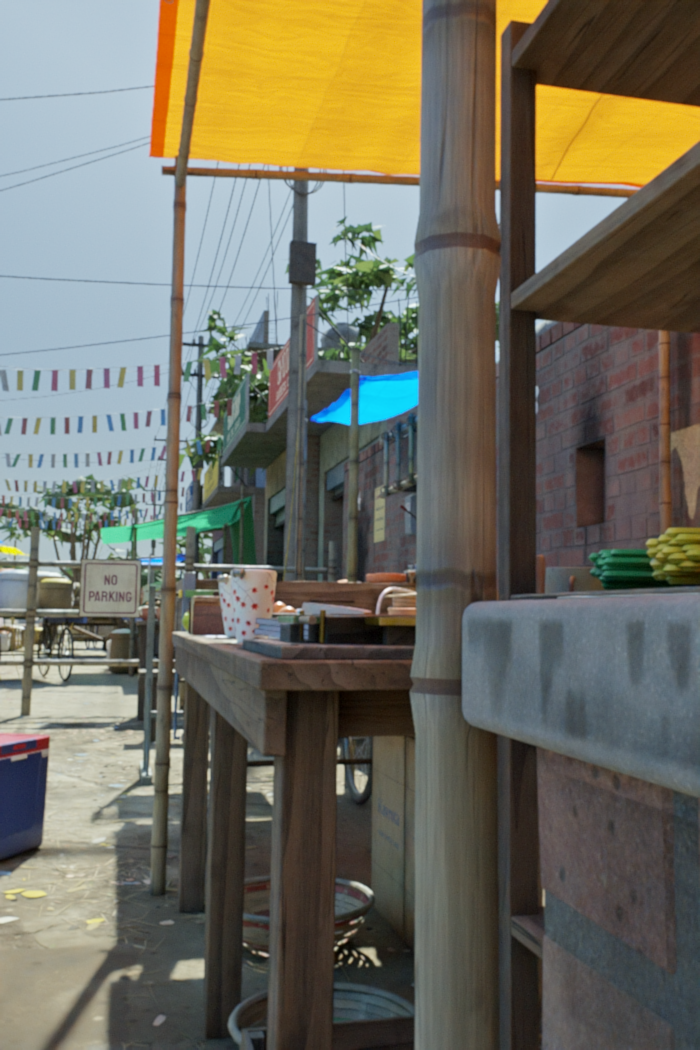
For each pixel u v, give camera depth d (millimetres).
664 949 358
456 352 517
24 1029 2024
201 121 2985
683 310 1192
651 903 367
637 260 1029
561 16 1122
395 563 7173
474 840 497
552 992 448
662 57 1201
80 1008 2127
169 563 3068
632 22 1132
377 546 7694
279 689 1172
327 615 1334
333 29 2525
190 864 2834
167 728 3030
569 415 4470
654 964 368
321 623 1321
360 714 1318
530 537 1175
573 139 3224
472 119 530
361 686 1193
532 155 1219
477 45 534
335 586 3418
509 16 2465
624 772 333
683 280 1088
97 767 5455
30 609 8246
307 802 1223
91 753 5999
